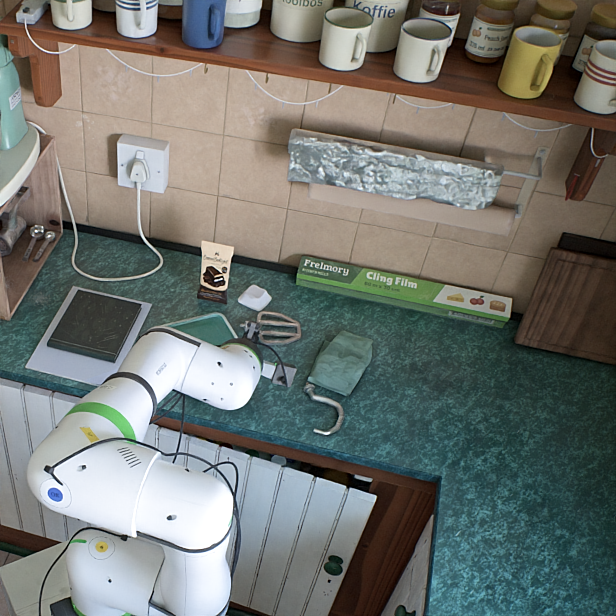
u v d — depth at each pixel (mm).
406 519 1835
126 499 1063
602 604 1449
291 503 1832
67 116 1926
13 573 1698
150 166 1905
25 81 1889
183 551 1106
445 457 1671
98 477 1073
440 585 1478
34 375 1824
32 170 1854
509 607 1448
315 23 1466
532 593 1466
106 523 1094
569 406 1761
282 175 1864
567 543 1534
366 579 2072
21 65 1861
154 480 1072
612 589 1469
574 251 1736
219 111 1794
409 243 1892
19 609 1645
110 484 1068
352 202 1777
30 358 1851
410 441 1699
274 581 2110
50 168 1999
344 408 1759
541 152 1624
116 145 1944
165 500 1061
